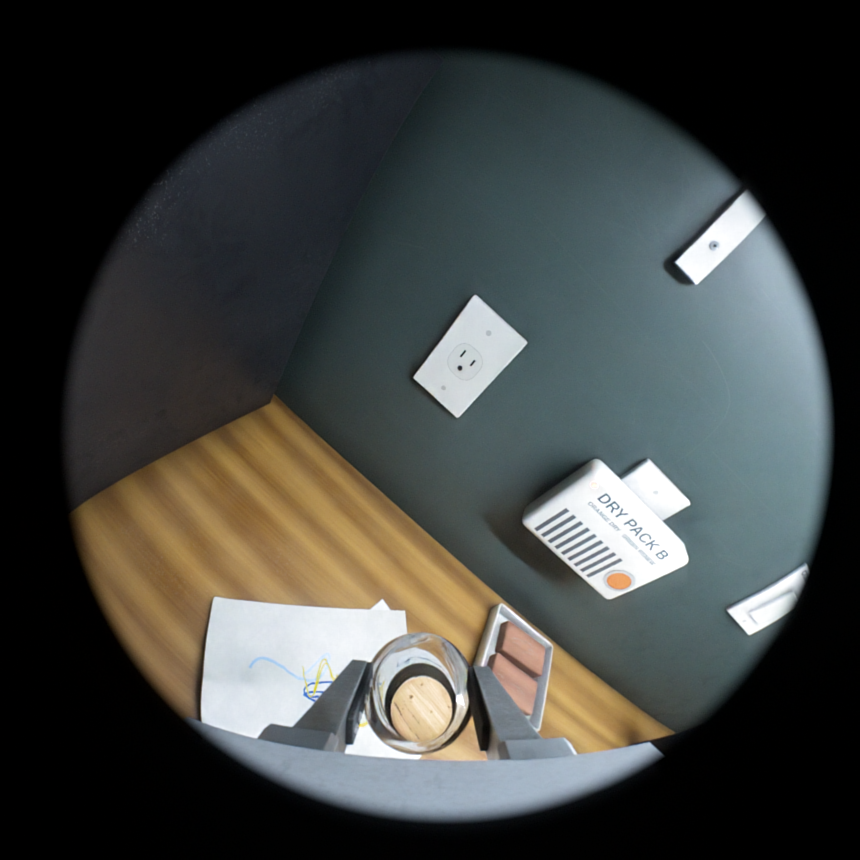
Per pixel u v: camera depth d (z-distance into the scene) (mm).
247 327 300
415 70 209
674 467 327
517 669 407
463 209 296
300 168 214
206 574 297
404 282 347
